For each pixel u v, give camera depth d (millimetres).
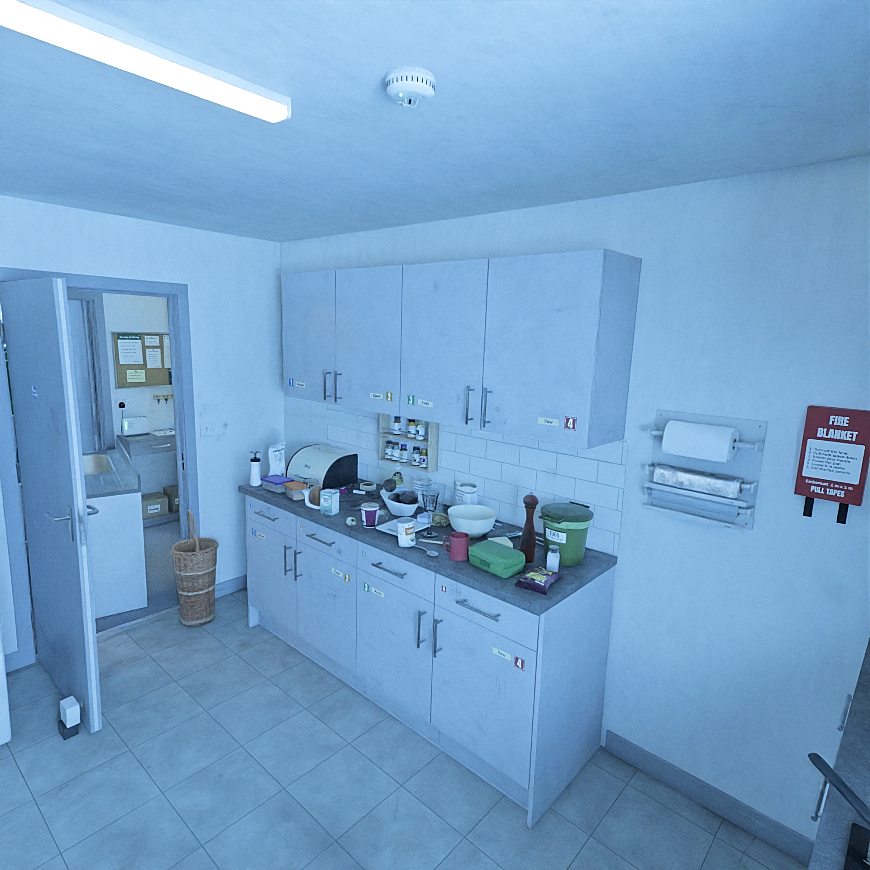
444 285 2448
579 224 2348
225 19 1057
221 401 3645
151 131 1688
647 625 2353
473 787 2312
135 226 3133
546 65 1185
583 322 2032
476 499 2795
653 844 2098
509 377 2274
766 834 2132
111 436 4985
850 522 1852
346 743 2528
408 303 2605
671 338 2153
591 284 1995
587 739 2431
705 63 1168
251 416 3820
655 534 2283
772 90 1290
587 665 2322
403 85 1220
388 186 2202
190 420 3497
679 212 2085
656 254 2155
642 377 2244
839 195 1777
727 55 1135
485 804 2234
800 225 1849
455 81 1270
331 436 3648
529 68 1200
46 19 1031
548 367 2149
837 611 1906
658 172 1924
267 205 2636
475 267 2325
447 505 3015
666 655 2315
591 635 2310
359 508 2919
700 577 2186
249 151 1832
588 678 2348
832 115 1430
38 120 1651
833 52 1125
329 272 2964
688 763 2310
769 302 1928
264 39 1121
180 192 2452
